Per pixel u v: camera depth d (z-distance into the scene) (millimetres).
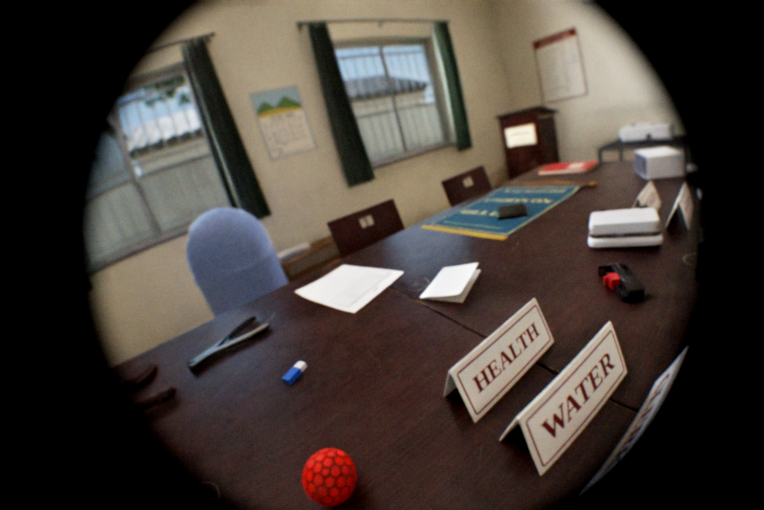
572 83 3375
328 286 852
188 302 2310
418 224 1225
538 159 2997
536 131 2882
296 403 438
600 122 3301
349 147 2770
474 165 3977
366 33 2836
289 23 2411
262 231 1487
